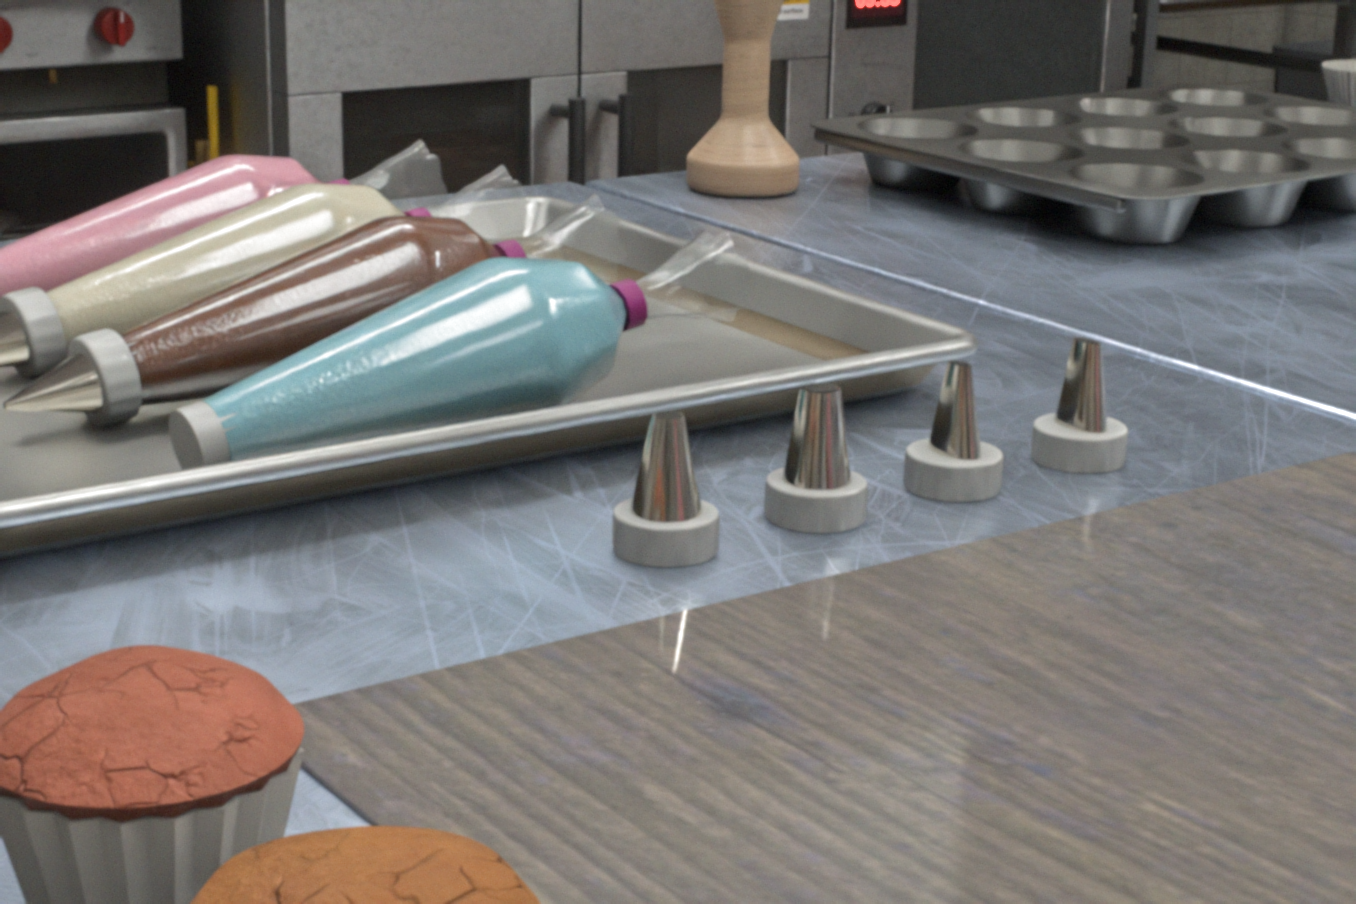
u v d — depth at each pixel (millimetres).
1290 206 1210
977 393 886
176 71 2841
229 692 477
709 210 1220
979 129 1302
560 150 2835
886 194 1275
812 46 3024
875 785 546
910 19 3111
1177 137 1301
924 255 1125
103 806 448
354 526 720
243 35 2662
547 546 707
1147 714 590
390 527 720
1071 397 796
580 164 2785
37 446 782
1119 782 551
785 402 839
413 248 852
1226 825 530
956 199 1266
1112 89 3594
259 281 831
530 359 783
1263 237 1187
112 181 2913
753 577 685
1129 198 1116
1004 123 1384
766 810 532
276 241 897
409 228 857
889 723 581
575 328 794
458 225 877
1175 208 1150
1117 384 904
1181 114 1375
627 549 694
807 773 552
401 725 573
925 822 528
